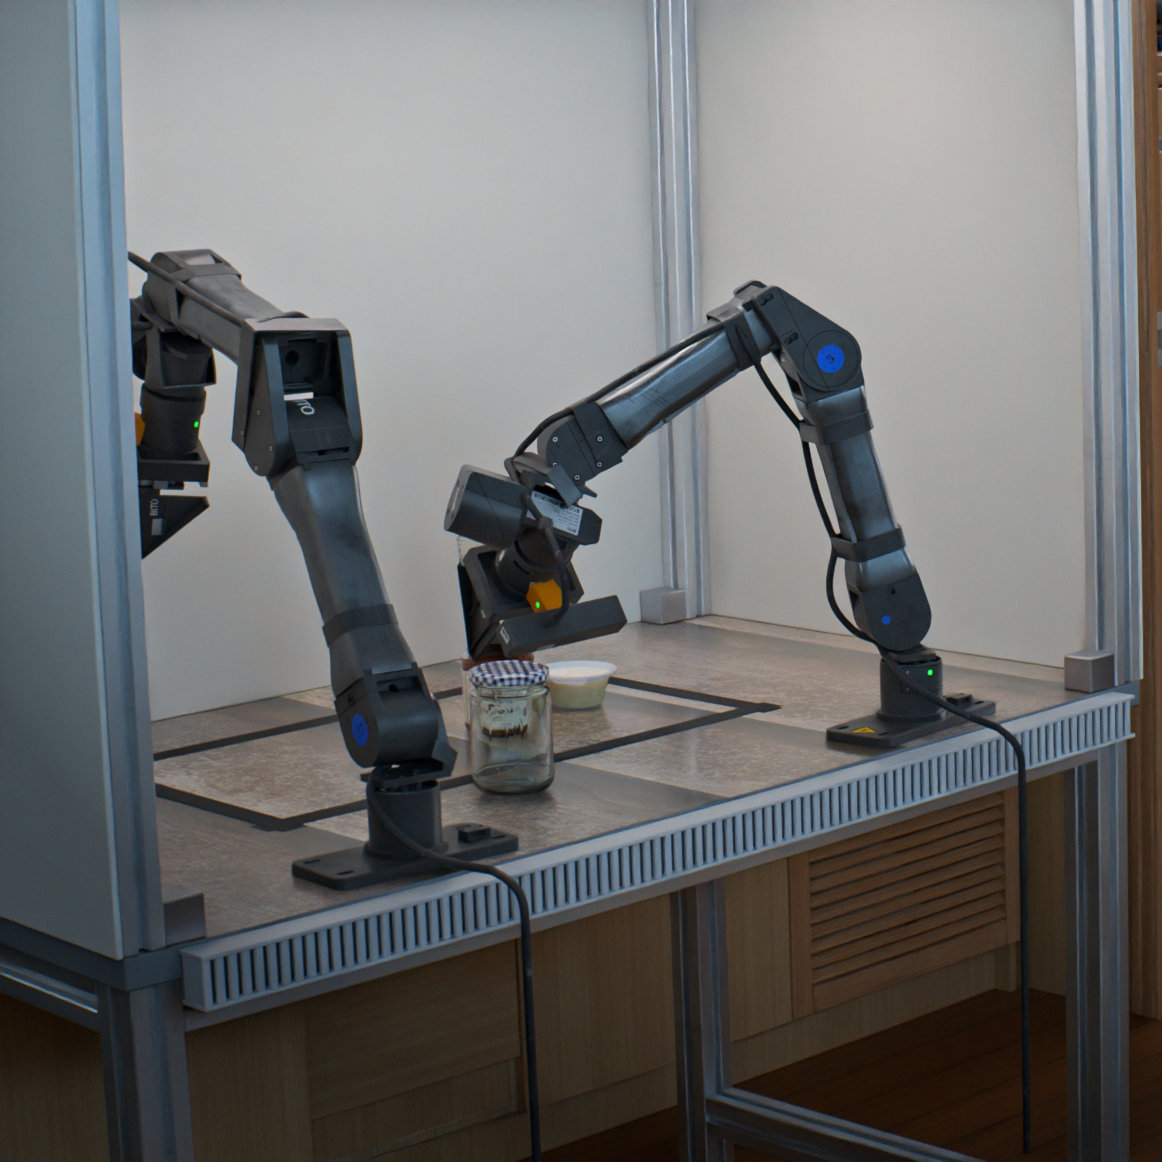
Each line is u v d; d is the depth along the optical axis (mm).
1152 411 4382
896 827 4380
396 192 3242
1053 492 3189
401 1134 3725
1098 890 3099
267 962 2269
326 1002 3618
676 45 3490
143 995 2228
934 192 3279
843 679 3168
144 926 2225
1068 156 3152
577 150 3434
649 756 2842
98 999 2250
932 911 4430
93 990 2254
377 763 2460
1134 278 3103
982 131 3229
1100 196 3076
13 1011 3000
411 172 3256
